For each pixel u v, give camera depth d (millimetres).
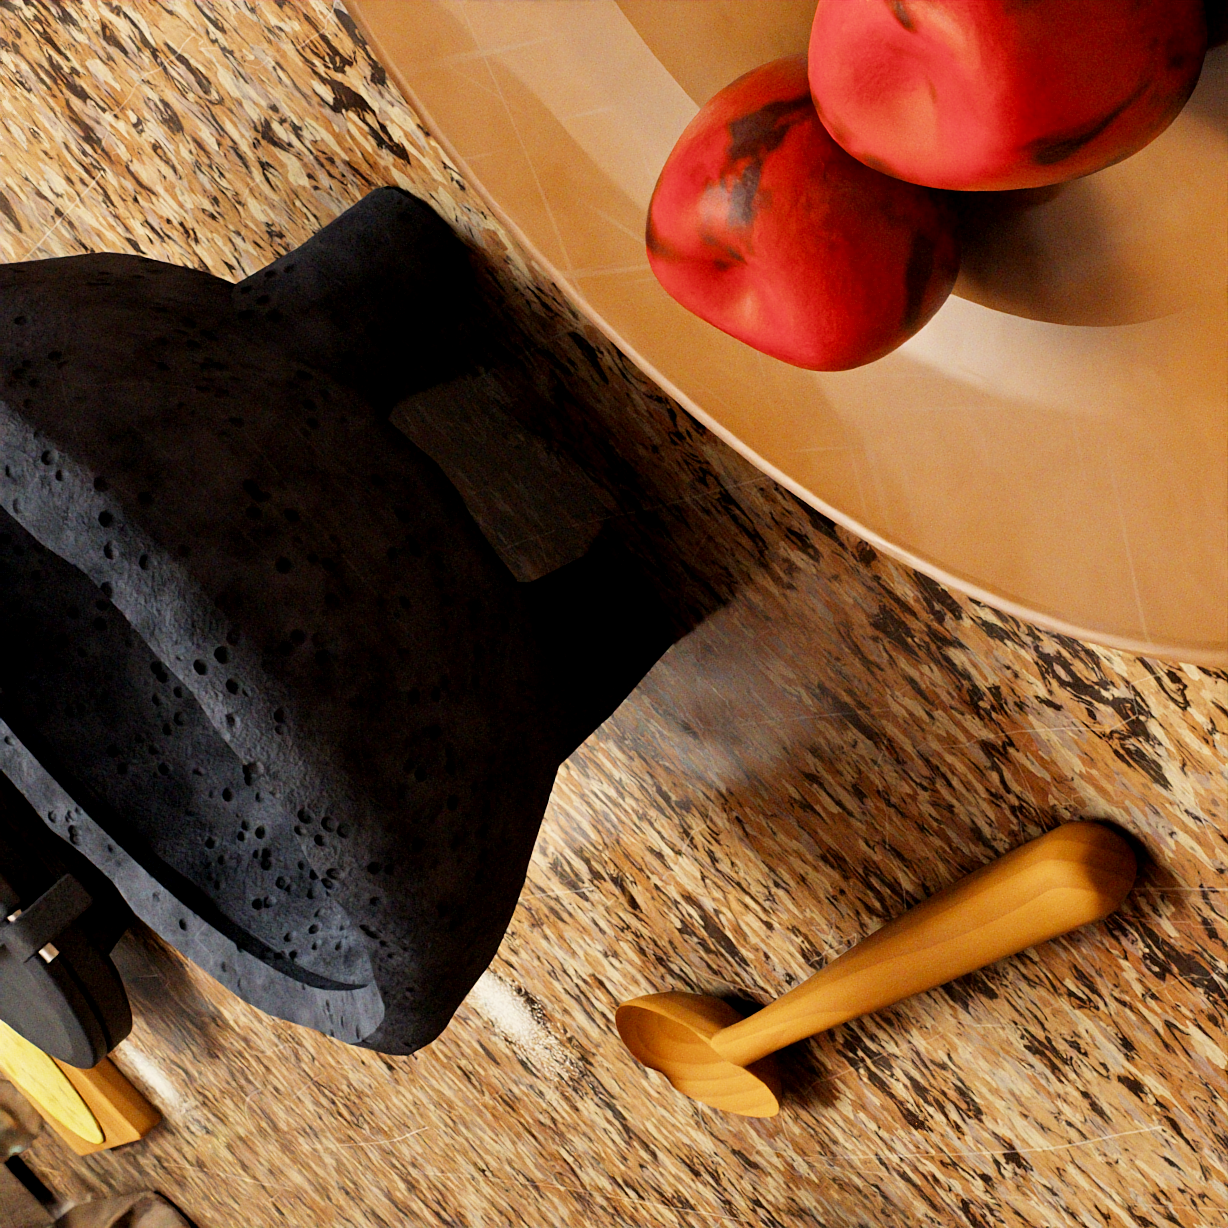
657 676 738
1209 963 632
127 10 699
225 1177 1580
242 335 636
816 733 694
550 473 703
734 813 761
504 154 570
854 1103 838
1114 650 574
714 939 831
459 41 558
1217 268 462
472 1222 1254
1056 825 640
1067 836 618
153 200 764
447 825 618
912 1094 802
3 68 777
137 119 737
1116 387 495
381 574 611
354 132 658
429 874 616
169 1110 1567
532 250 582
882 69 418
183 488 595
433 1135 1203
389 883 611
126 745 760
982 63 398
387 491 623
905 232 472
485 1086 1099
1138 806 608
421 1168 1255
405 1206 1324
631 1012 864
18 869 1286
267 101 678
